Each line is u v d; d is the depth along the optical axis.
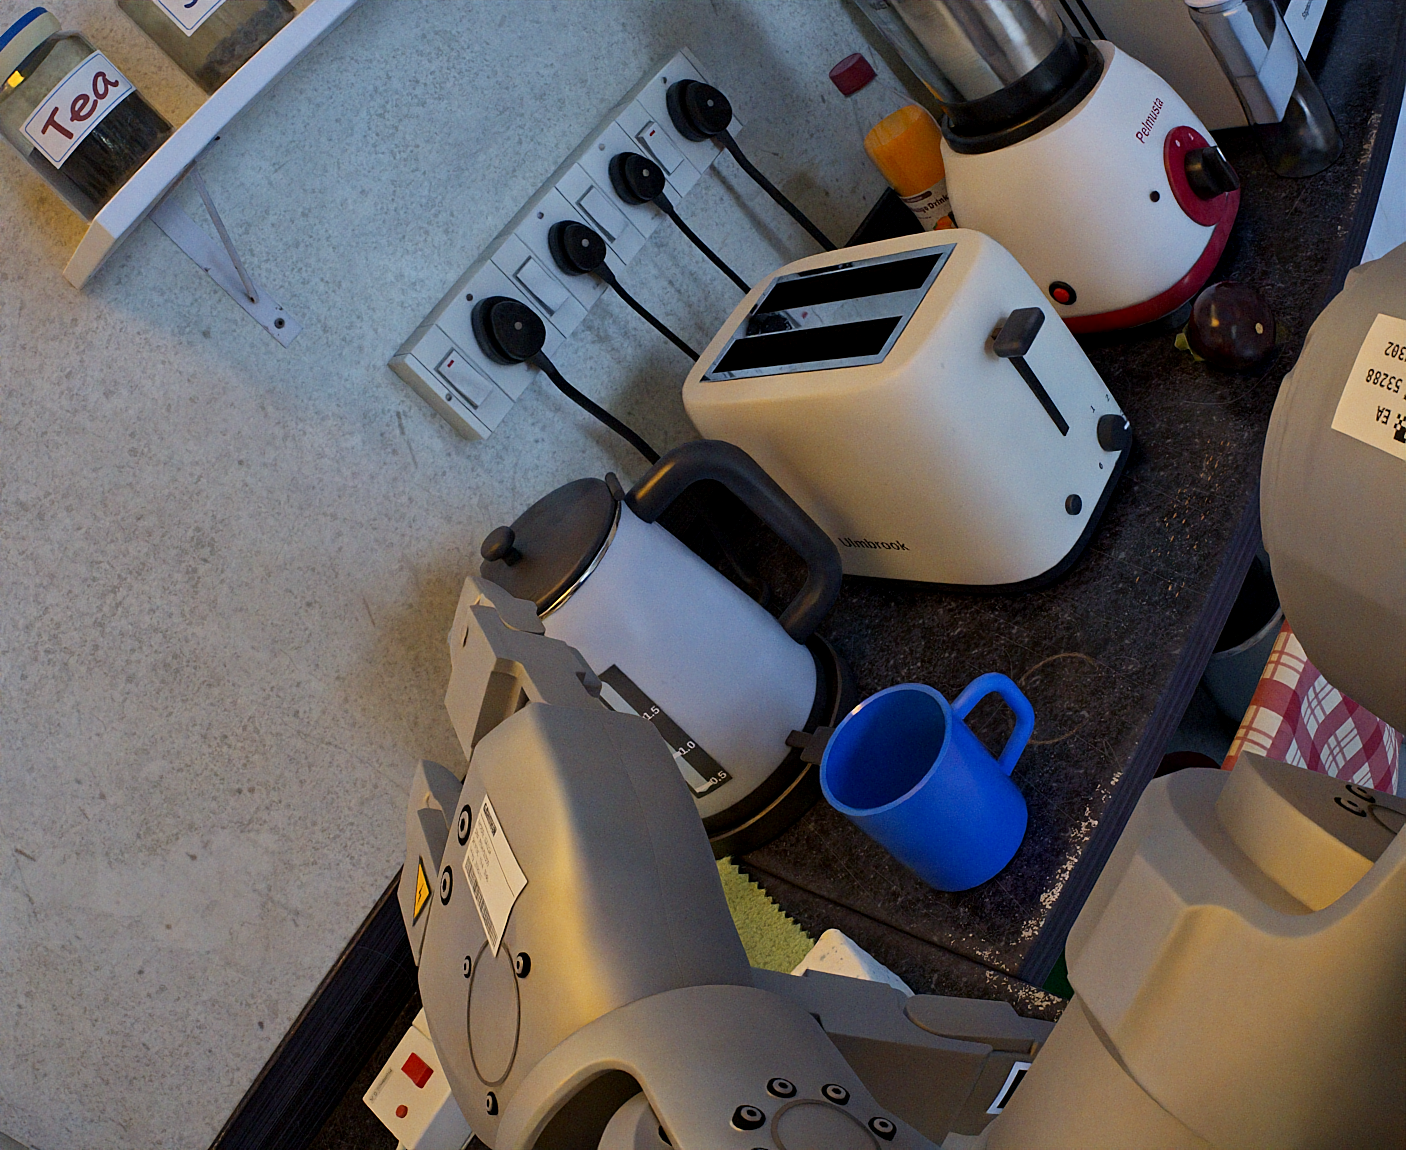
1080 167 0.748
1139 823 0.122
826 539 0.760
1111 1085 0.113
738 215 1.018
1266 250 0.795
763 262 1.038
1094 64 0.752
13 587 0.707
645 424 0.983
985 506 0.695
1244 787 0.117
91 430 0.730
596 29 0.920
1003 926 0.597
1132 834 0.123
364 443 0.846
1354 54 0.864
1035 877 0.605
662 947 0.189
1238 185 0.755
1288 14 0.863
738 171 1.014
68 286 0.709
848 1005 0.216
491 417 0.864
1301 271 0.755
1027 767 0.657
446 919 0.233
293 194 0.795
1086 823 0.605
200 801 0.794
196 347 0.767
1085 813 0.610
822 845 0.723
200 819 0.795
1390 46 0.834
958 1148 0.308
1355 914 0.087
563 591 0.672
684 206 0.985
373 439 0.850
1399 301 0.112
